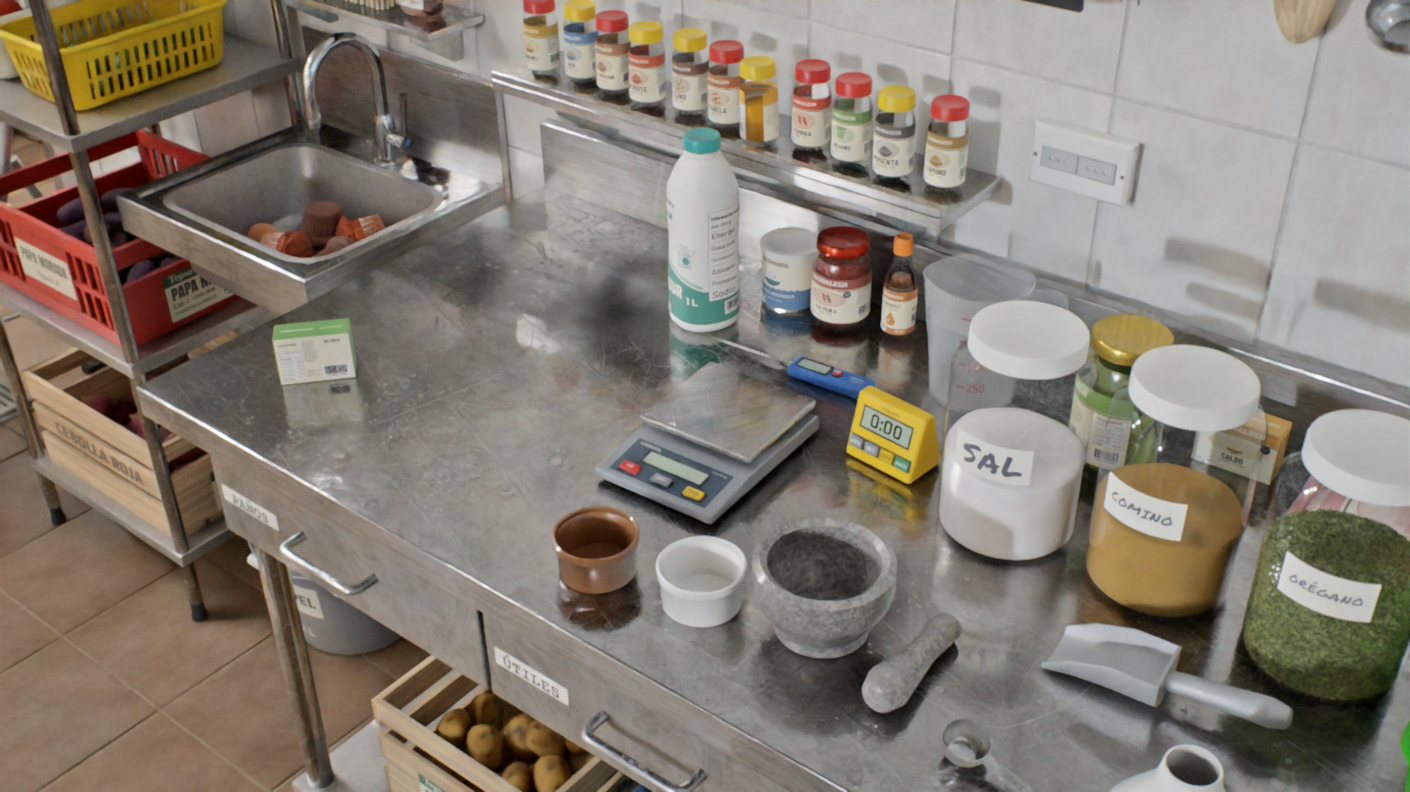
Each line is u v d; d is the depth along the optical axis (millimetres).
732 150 1770
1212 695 1240
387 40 2318
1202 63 1507
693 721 1296
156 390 1714
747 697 1290
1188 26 1499
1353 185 1465
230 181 2351
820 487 1545
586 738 1382
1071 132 1610
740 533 1482
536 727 2039
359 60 2358
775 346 1784
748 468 1533
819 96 1833
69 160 2684
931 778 1211
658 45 1965
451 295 1897
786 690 1297
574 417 1659
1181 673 1263
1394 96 1403
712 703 1285
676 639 1353
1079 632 1338
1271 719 1214
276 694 2553
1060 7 1517
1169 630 1357
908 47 1721
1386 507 1437
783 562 1370
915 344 1785
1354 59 1411
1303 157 1484
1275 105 1479
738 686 1302
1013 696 1288
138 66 2293
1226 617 1371
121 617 2723
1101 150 1594
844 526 1363
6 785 2386
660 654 1337
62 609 2743
